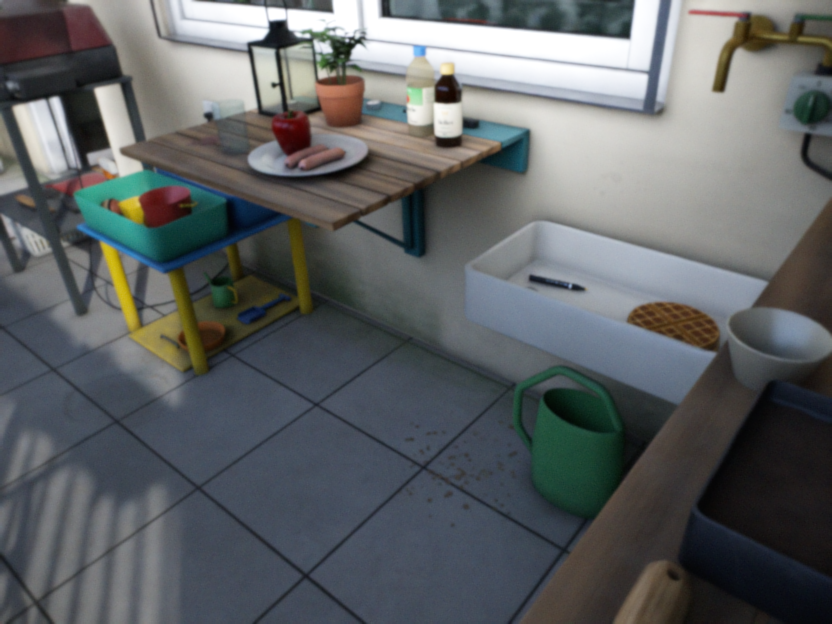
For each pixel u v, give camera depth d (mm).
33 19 1944
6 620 1324
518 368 1879
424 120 1459
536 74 1474
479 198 1700
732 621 367
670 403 1589
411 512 1522
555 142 1484
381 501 1553
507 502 1537
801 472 417
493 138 1454
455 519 1500
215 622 1304
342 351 2084
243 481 1624
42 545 1480
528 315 1317
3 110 1933
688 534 382
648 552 408
